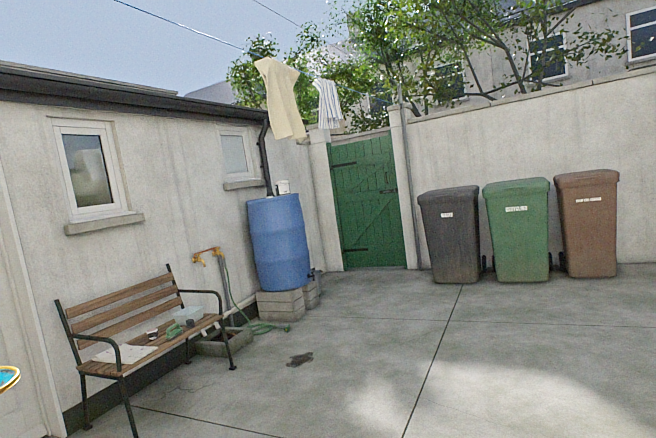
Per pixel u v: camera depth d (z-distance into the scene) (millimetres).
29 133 2428
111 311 2686
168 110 3320
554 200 4367
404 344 3057
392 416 2186
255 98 9296
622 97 3939
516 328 3032
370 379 2616
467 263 4228
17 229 2337
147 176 3177
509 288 3945
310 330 3650
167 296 3265
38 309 2400
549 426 1918
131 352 2523
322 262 5805
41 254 2438
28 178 2405
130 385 2903
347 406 2348
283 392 2623
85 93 2582
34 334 2410
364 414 2244
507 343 2816
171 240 3345
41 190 2465
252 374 2950
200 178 3705
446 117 4736
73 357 2562
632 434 1785
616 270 3984
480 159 4643
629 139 3971
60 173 2618
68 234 2554
